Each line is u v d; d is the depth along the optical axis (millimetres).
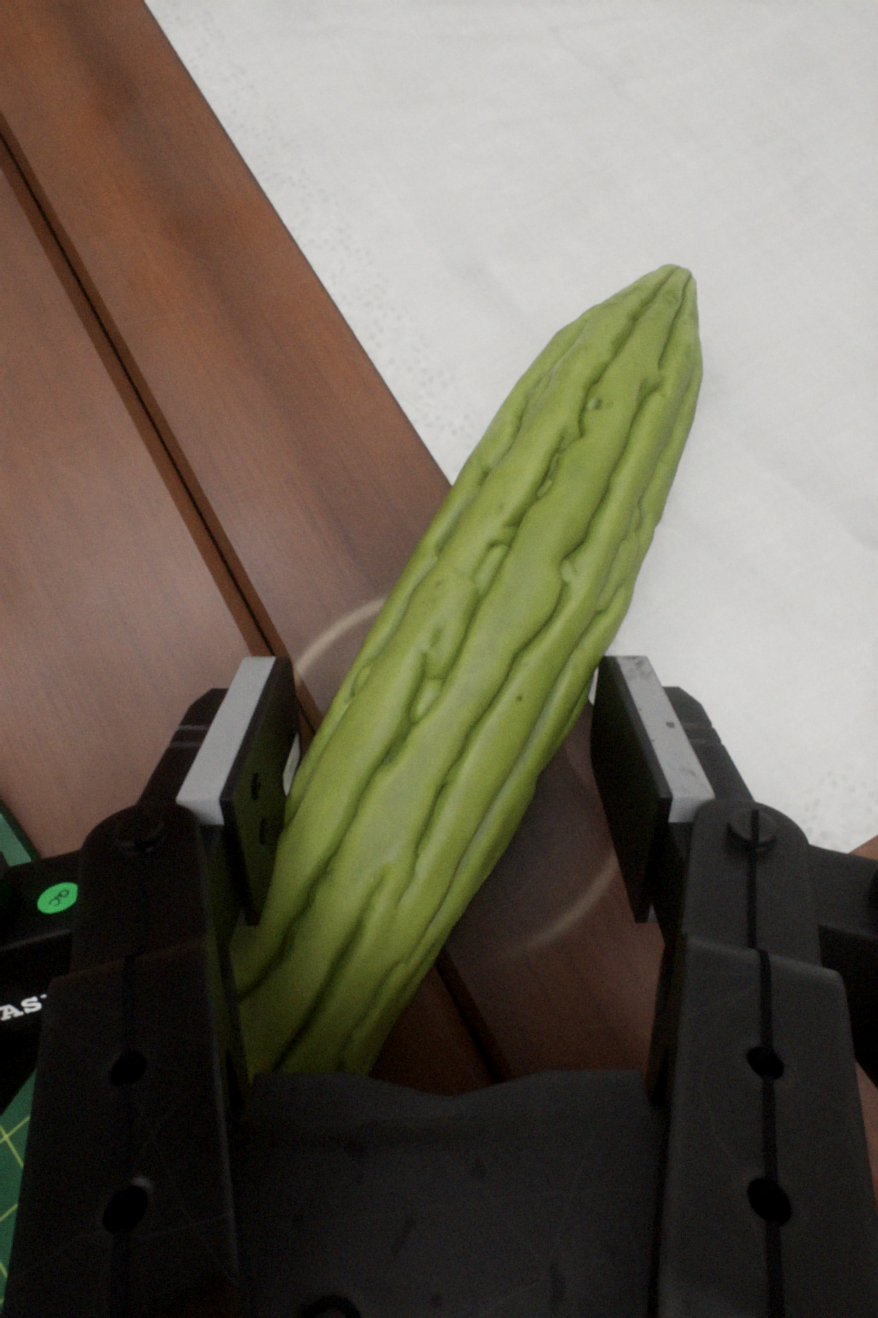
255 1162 51
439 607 107
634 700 103
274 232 171
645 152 171
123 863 74
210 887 81
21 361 166
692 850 76
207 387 162
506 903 134
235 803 85
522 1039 128
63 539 155
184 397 162
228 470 157
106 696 147
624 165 170
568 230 167
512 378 158
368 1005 101
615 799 107
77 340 167
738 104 173
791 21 177
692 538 147
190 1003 55
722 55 176
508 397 126
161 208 175
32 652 150
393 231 169
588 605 110
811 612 143
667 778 88
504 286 164
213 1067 51
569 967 131
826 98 172
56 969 74
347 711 108
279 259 170
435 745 102
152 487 157
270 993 99
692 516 149
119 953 64
